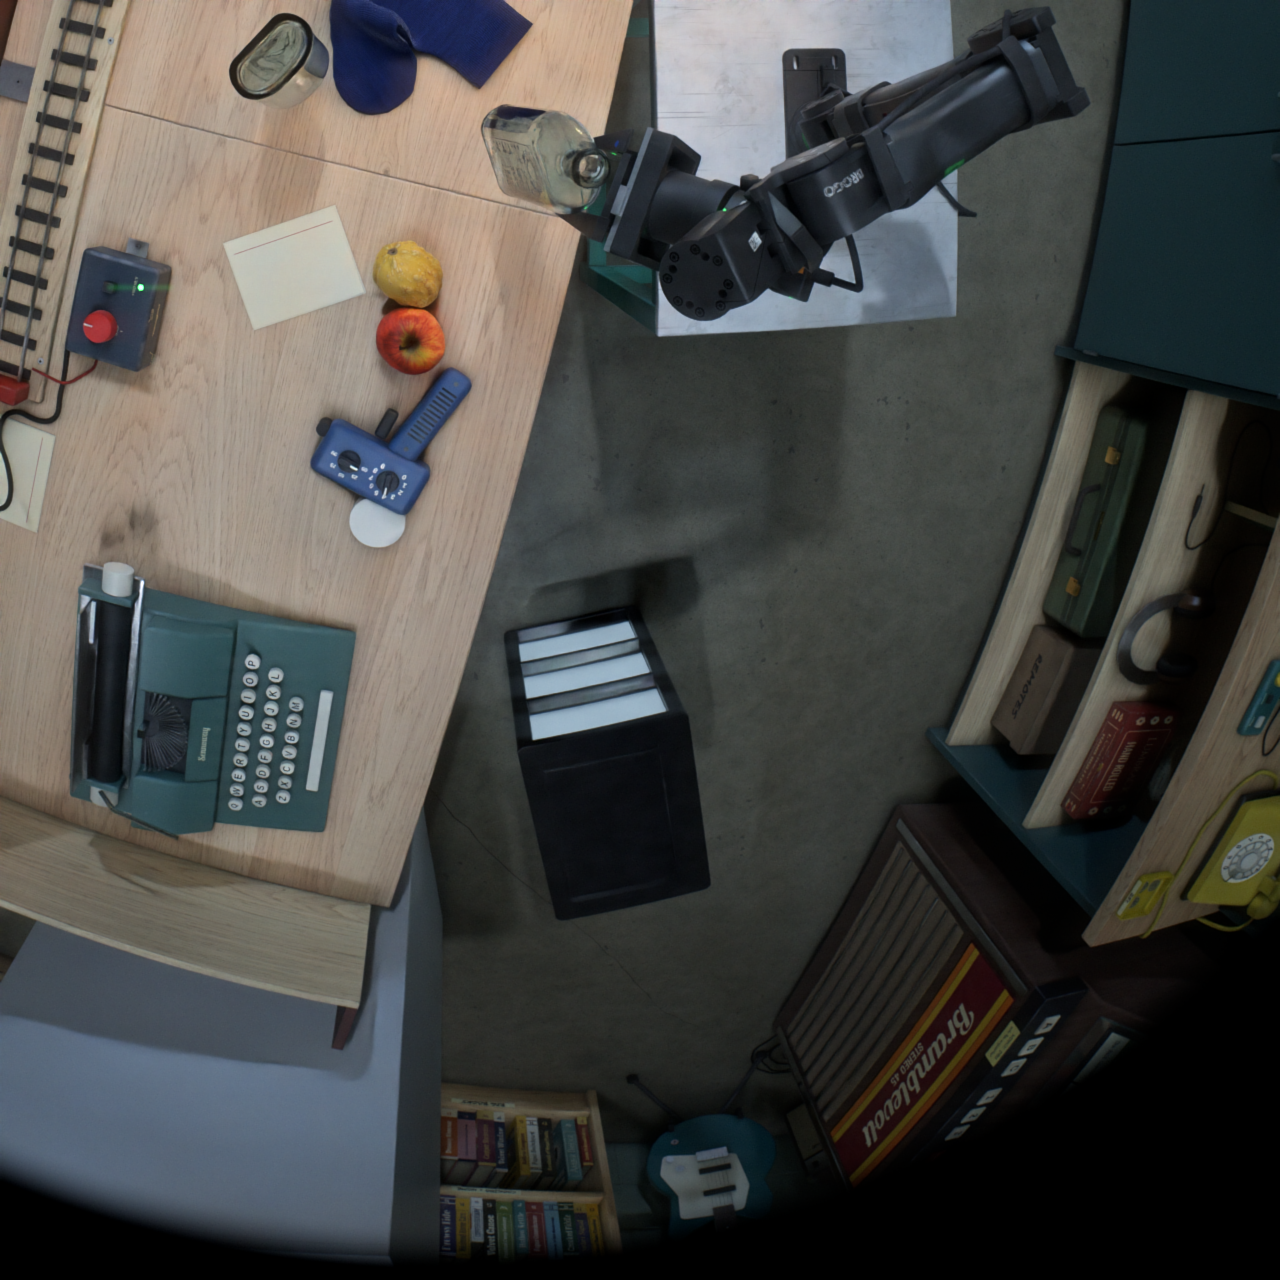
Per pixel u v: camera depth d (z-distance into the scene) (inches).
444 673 44.47
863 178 28.39
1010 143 77.07
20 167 45.92
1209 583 54.79
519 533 74.79
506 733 73.33
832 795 72.47
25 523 44.96
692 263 28.65
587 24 46.89
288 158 46.43
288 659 43.26
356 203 46.27
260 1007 42.22
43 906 35.60
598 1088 69.08
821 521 74.72
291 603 44.76
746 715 73.32
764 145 47.20
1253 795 37.63
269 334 45.81
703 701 73.48
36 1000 40.31
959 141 29.07
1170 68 66.63
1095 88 77.42
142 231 46.17
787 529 74.69
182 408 45.52
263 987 34.62
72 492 45.16
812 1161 56.86
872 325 75.98
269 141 46.49
